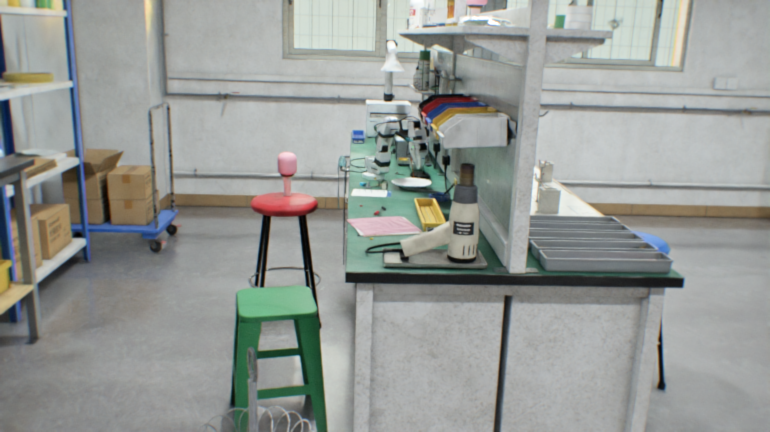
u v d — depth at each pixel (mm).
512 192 1638
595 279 1666
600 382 1819
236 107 5161
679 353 3081
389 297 1728
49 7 3492
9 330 3079
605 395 1830
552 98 5253
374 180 2661
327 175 5292
